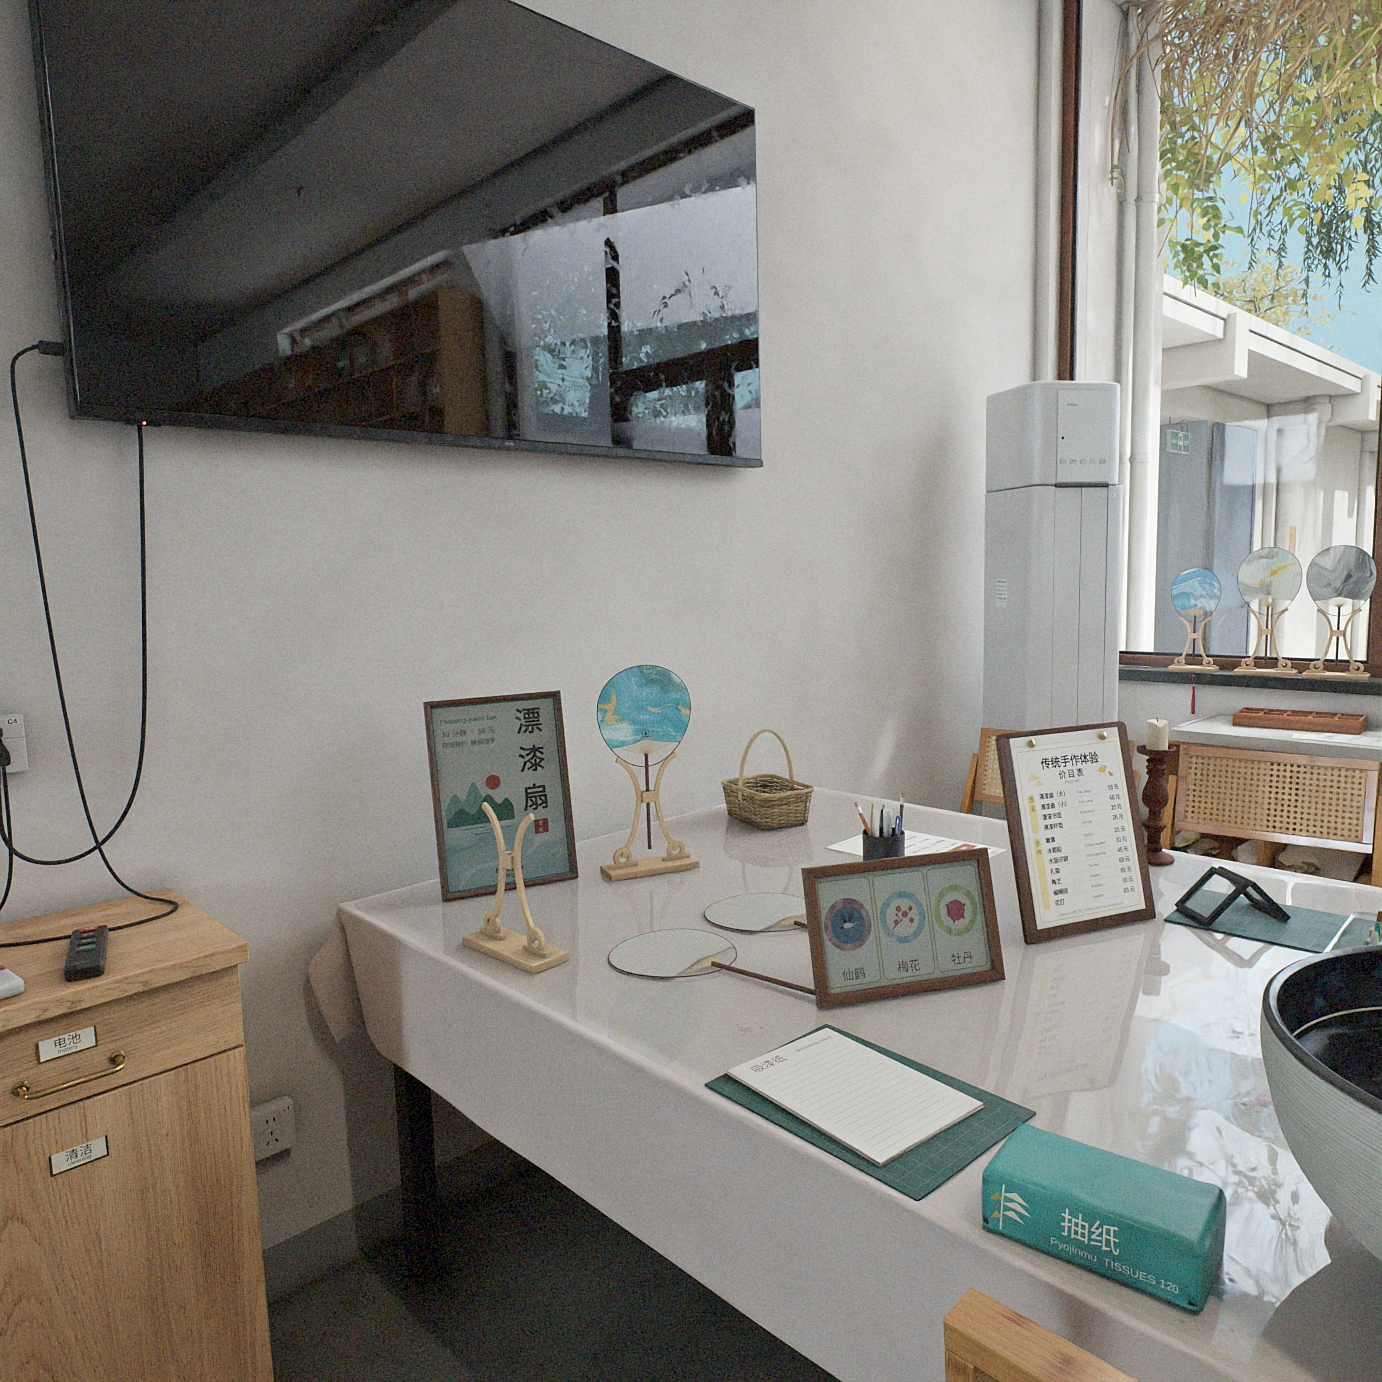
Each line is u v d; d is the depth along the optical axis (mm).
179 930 1474
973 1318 624
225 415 1643
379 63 1782
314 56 1702
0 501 1490
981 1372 622
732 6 2460
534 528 2157
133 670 1630
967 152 3225
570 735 2263
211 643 1712
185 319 1590
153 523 1636
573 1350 1729
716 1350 1720
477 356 1959
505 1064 1453
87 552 1573
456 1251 1991
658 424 2298
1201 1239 793
